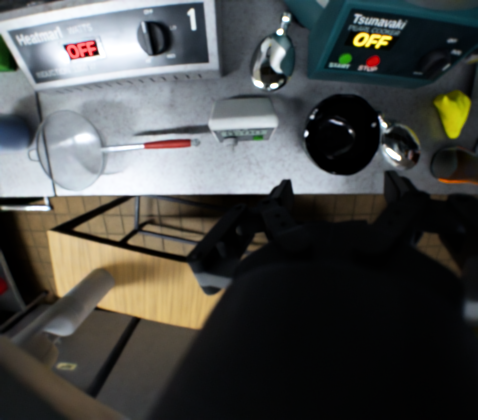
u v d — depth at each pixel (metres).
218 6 0.243
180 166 0.363
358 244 0.064
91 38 0.231
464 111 0.303
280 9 0.291
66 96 0.323
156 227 1.363
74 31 0.224
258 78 0.300
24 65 0.245
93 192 0.375
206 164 0.363
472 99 0.311
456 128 0.319
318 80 0.324
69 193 0.375
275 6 0.290
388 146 0.331
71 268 0.604
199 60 0.261
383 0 0.168
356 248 0.063
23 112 0.328
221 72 0.291
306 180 0.372
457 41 0.195
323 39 0.229
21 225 1.360
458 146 0.353
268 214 0.105
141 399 0.865
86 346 1.106
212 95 0.330
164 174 0.367
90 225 1.359
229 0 0.287
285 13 0.273
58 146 0.348
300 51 0.310
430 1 0.160
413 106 0.333
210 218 1.347
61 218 1.344
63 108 0.329
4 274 1.202
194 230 1.370
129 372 0.994
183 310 0.647
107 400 0.842
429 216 0.087
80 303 0.468
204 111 0.338
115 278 0.613
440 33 0.189
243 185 0.374
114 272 0.606
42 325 0.366
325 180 0.372
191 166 0.363
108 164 0.360
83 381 0.903
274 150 0.357
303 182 0.373
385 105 0.333
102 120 0.337
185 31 0.236
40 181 0.367
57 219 1.346
